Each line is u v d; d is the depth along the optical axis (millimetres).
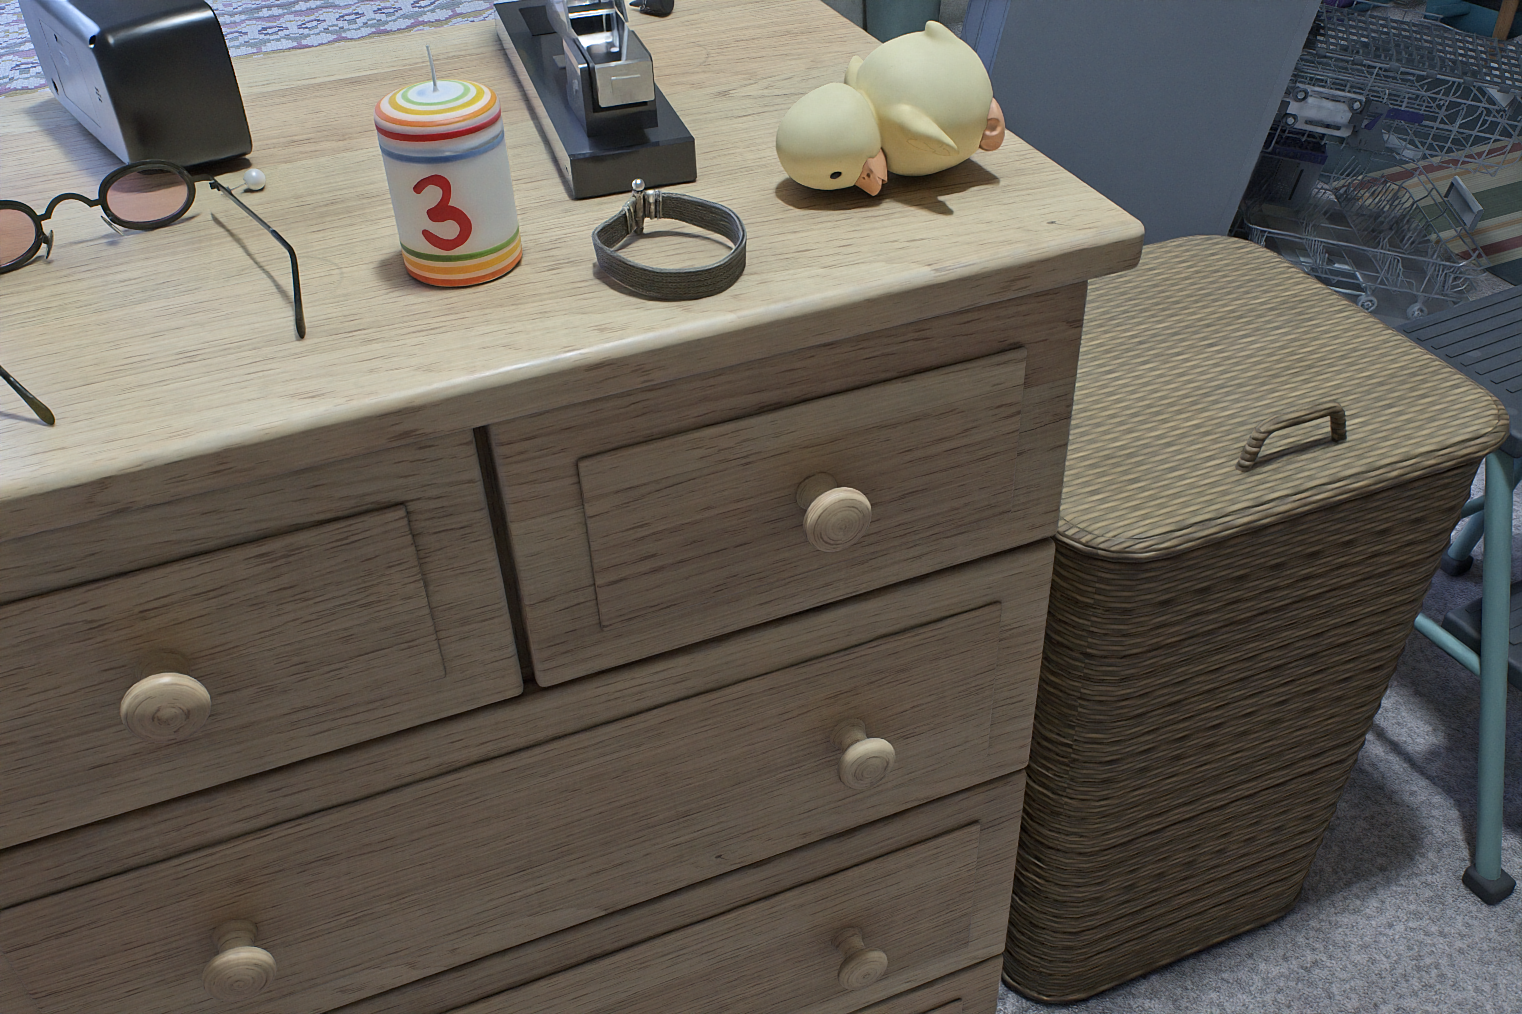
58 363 533
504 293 565
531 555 591
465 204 548
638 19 837
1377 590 990
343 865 649
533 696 643
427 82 551
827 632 690
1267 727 1043
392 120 530
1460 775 1395
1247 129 1774
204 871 617
